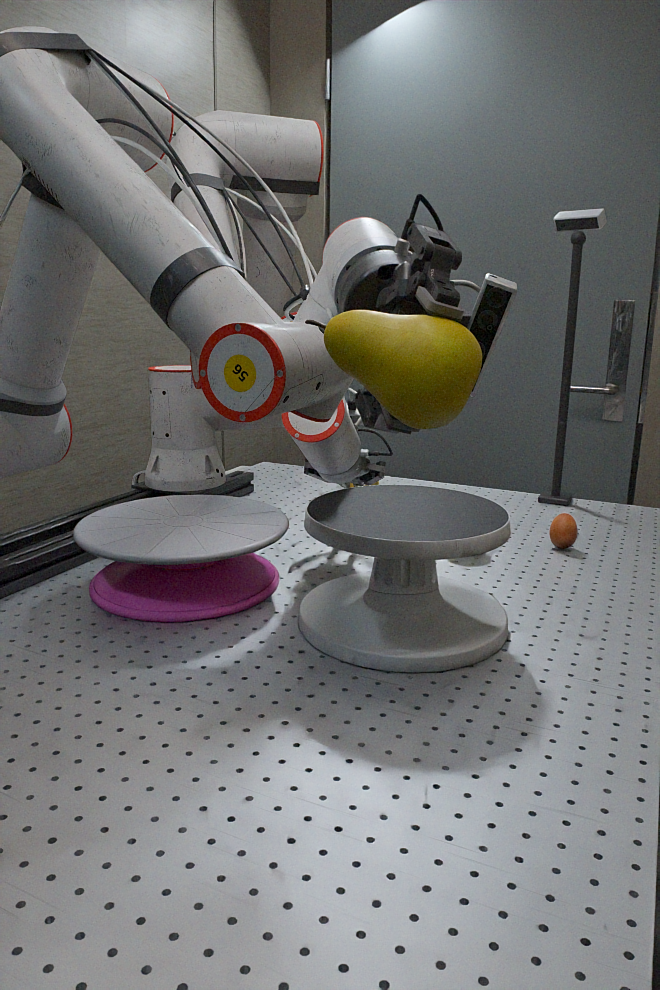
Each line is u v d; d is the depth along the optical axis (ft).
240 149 3.317
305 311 2.095
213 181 3.175
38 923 1.326
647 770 1.827
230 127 3.288
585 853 1.537
